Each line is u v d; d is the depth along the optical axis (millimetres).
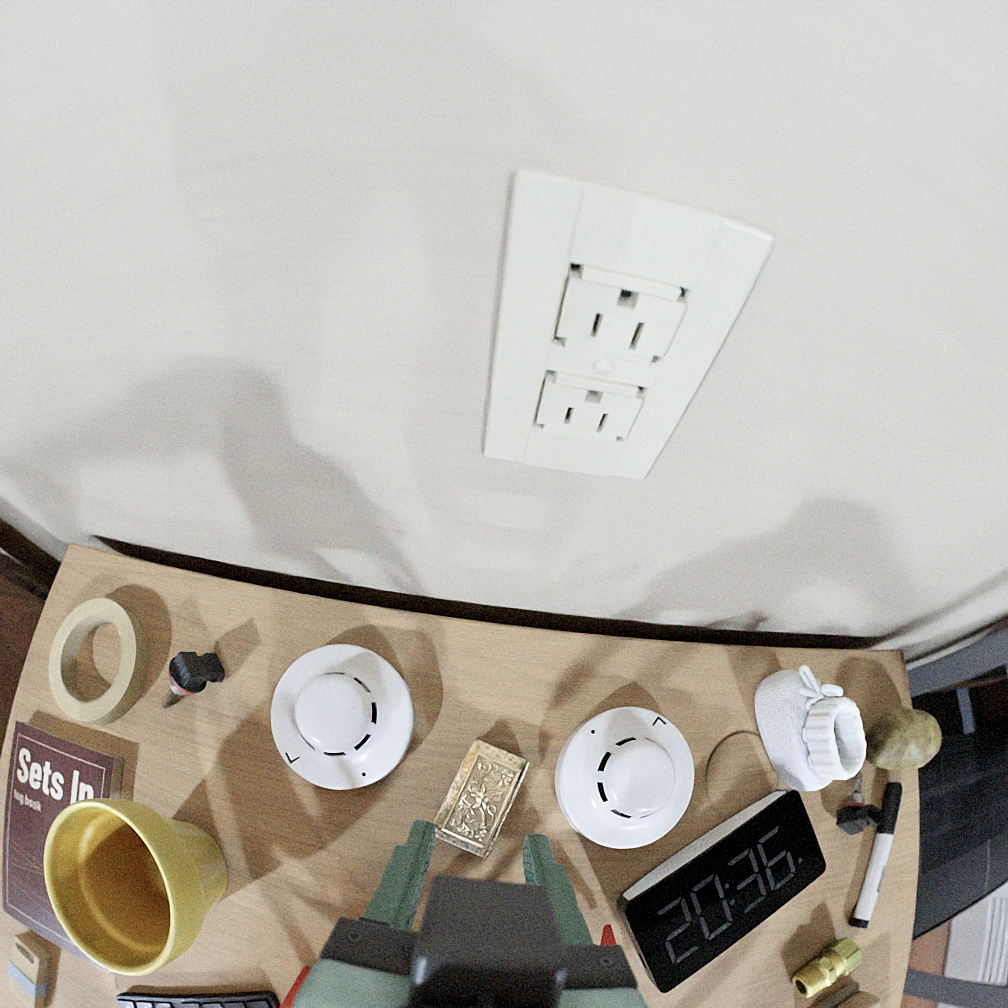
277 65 62
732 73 55
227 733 268
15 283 104
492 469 197
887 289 88
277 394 166
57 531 362
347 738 243
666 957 185
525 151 83
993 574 214
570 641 324
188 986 165
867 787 264
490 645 318
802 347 116
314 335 139
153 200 89
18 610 361
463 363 146
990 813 349
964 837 339
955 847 334
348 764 250
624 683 310
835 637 357
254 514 262
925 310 88
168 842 163
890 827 229
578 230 95
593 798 248
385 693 276
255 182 90
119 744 248
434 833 182
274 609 317
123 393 168
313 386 161
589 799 249
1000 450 120
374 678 280
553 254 102
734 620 331
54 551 438
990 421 110
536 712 296
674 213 86
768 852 220
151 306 125
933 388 110
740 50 50
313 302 127
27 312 118
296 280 120
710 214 84
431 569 301
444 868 239
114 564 319
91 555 320
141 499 264
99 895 148
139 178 82
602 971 76
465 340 137
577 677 310
